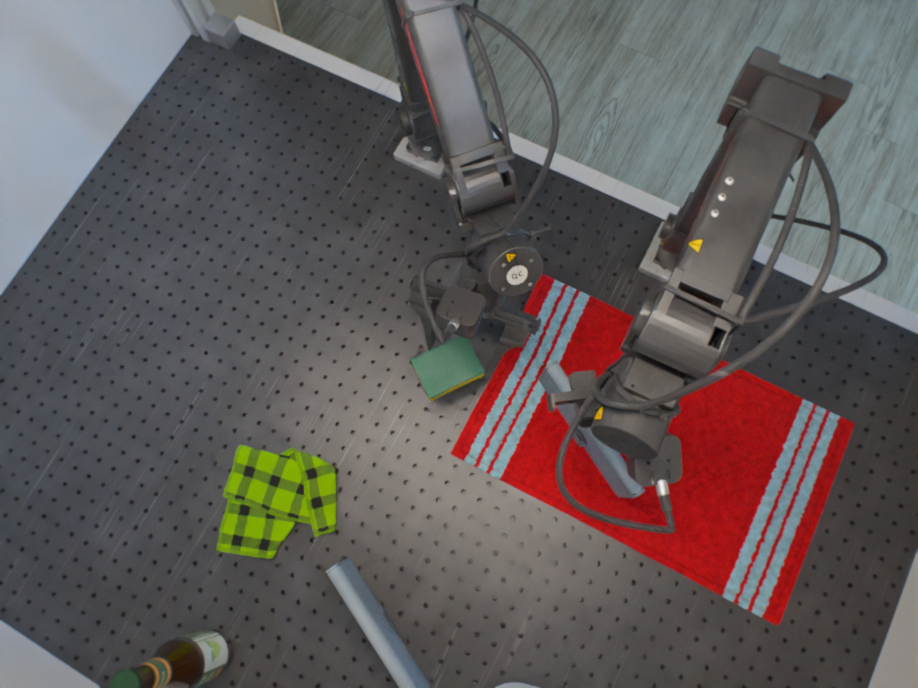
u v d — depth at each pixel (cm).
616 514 93.3
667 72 216.5
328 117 112.2
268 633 91.3
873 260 197.1
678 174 206.8
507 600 91.2
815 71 214.6
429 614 91.2
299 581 92.9
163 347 102.7
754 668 87.8
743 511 92.7
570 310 101.3
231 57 116.1
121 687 68.8
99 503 96.8
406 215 106.9
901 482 93.2
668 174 206.9
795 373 97.9
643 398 59.9
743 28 219.8
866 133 208.1
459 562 92.8
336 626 91.2
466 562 92.8
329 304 103.5
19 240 104.6
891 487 93.1
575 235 104.9
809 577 90.5
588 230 105.0
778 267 102.5
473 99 72.0
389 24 81.9
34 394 101.5
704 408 96.7
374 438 97.8
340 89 113.5
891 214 200.7
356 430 98.2
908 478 93.3
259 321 103.2
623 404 58.3
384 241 105.9
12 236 103.1
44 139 100.5
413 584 92.3
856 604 89.3
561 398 72.3
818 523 92.3
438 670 89.3
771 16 220.7
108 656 91.3
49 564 94.8
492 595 91.5
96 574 94.2
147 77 113.2
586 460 95.4
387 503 95.3
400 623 91.0
